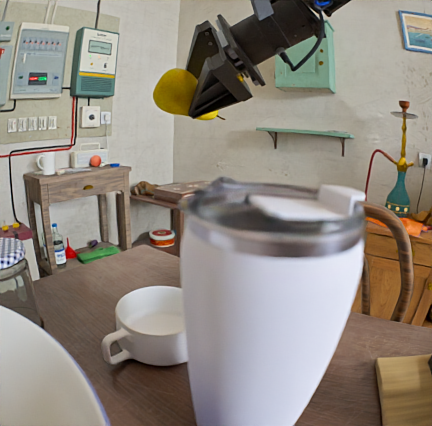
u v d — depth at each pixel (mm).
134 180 2230
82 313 332
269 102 1911
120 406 195
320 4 257
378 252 1182
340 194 127
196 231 112
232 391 112
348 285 100
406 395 167
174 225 2580
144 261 507
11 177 1395
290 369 103
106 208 1976
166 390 223
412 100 1311
